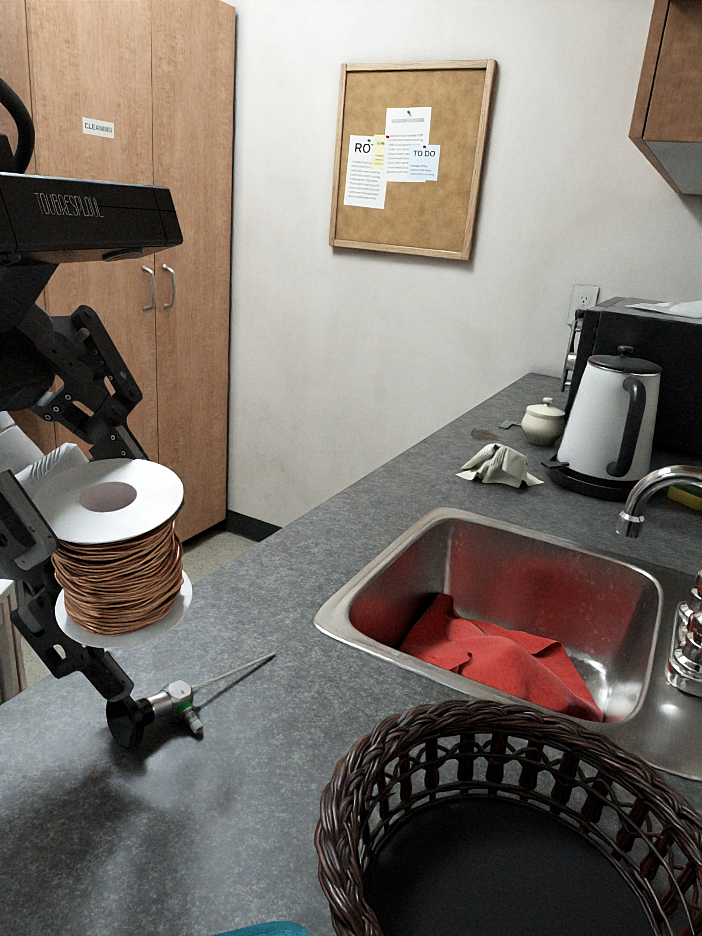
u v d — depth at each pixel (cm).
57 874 41.9
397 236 211.3
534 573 95.2
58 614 31.1
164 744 53.0
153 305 210.8
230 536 281.1
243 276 246.2
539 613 95.5
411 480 111.5
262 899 41.6
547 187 187.3
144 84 191.6
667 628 74.5
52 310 183.1
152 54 191.4
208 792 49.0
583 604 92.5
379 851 44.3
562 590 93.7
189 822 46.4
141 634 30.4
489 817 47.6
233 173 236.1
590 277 188.4
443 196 200.7
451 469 118.0
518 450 131.1
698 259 174.1
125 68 184.5
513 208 193.4
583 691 86.2
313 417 248.3
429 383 221.7
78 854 43.4
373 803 43.8
